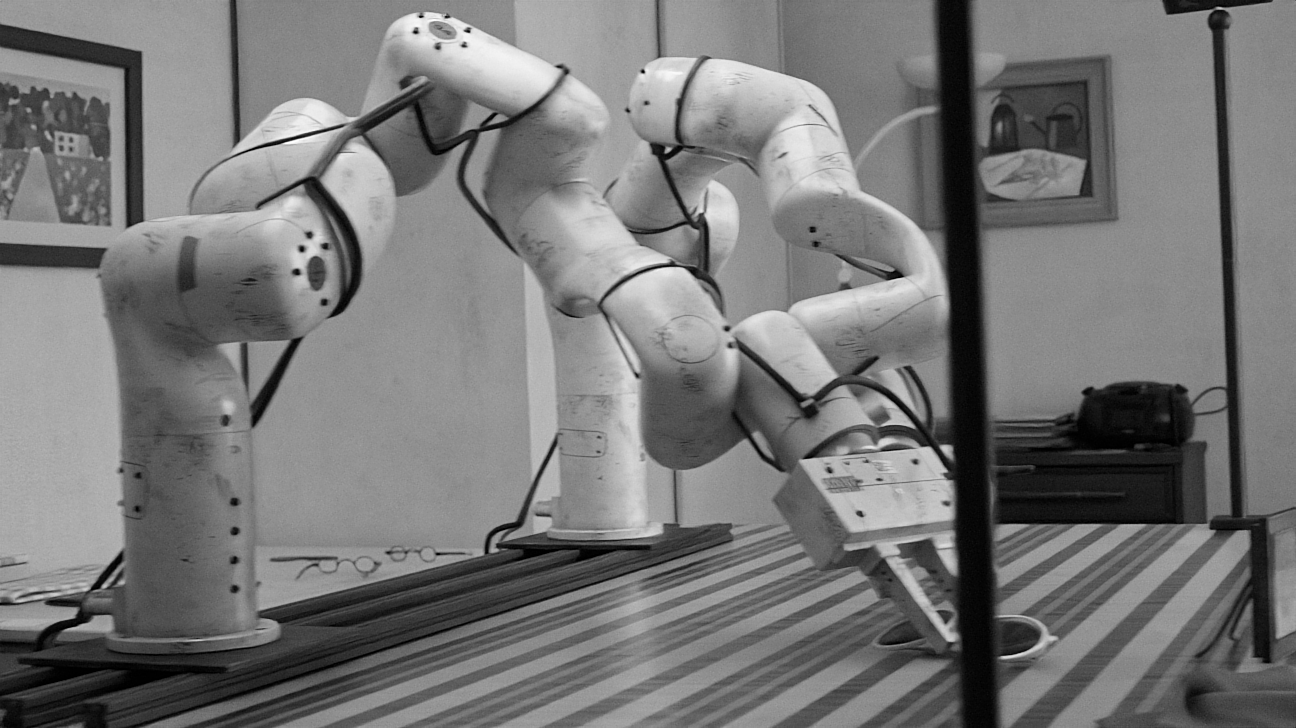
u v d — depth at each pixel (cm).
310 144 150.1
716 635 158.1
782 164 179.1
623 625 165.6
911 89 489.8
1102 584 180.6
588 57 385.2
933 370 488.1
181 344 143.4
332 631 149.0
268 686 140.8
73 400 328.1
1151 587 177.2
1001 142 480.0
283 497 369.3
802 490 145.3
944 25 83.9
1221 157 225.6
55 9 327.3
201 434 141.8
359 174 147.7
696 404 148.5
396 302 359.6
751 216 462.8
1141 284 468.3
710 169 202.5
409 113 162.3
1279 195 456.0
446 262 355.6
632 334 149.2
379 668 147.3
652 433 153.7
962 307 83.7
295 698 135.5
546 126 159.7
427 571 193.8
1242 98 459.0
